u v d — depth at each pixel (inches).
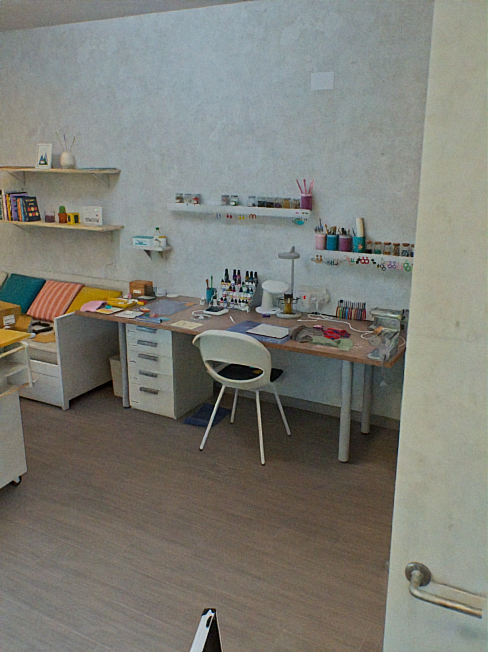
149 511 126.01
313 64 150.22
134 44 173.31
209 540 116.73
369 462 145.81
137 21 171.04
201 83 166.15
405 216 148.39
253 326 153.38
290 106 155.63
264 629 95.26
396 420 162.08
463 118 38.14
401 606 48.94
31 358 177.81
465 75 37.50
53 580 106.00
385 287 155.14
